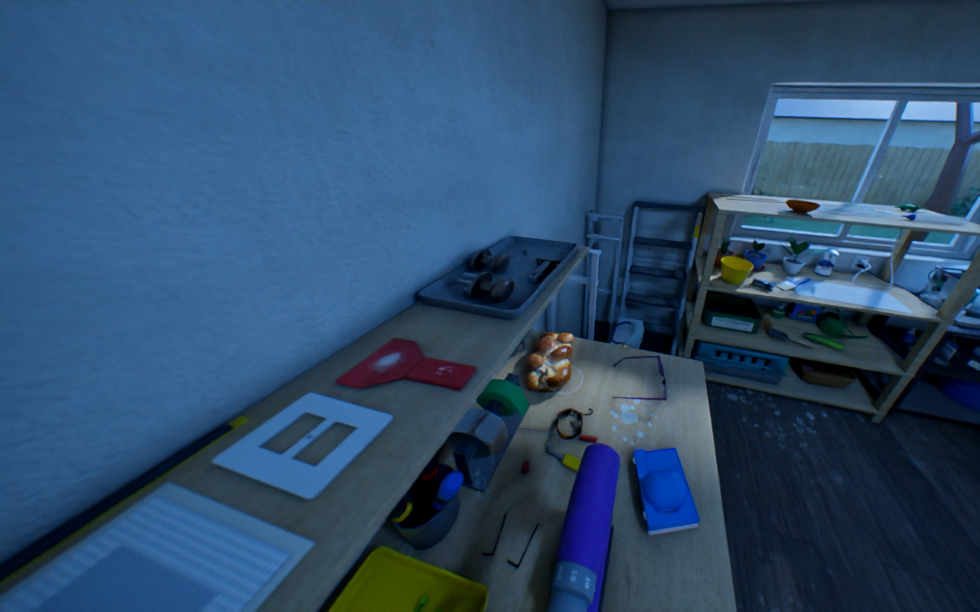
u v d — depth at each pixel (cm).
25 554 18.2
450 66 47.1
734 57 125.2
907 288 146.5
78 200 18.8
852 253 146.2
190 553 18.8
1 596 16.8
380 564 43.6
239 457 24.2
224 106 24.3
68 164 18.4
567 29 89.7
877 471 115.2
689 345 142.4
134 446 22.5
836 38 115.3
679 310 162.4
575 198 125.0
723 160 142.4
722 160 142.5
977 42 106.9
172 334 23.5
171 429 24.2
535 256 66.4
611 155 153.9
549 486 54.4
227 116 24.5
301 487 22.4
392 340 37.9
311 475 23.2
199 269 24.3
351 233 35.9
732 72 127.5
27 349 18.0
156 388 23.1
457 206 53.8
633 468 58.0
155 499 21.4
